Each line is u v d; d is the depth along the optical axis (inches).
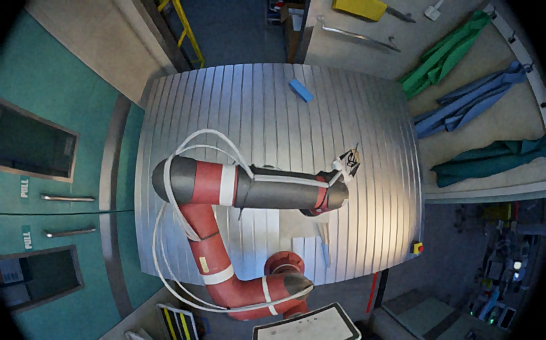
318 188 14.08
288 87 34.33
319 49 39.11
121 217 30.04
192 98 34.39
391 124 33.61
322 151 32.33
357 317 51.05
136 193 30.71
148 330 26.30
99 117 22.32
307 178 14.23
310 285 17.74
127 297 24.55
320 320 11.90
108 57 19.90
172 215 30.25
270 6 62.84
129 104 31.56
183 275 28.43
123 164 31.81
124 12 17.32
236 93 34.01
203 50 68.82
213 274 15.46
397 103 34.62
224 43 69.43
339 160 24.27
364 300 52.49
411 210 30.64
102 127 23.70
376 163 32.14
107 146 25.89
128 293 25.51
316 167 31.87
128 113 31.81
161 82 34.75
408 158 32.45
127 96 30.06
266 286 15.86
